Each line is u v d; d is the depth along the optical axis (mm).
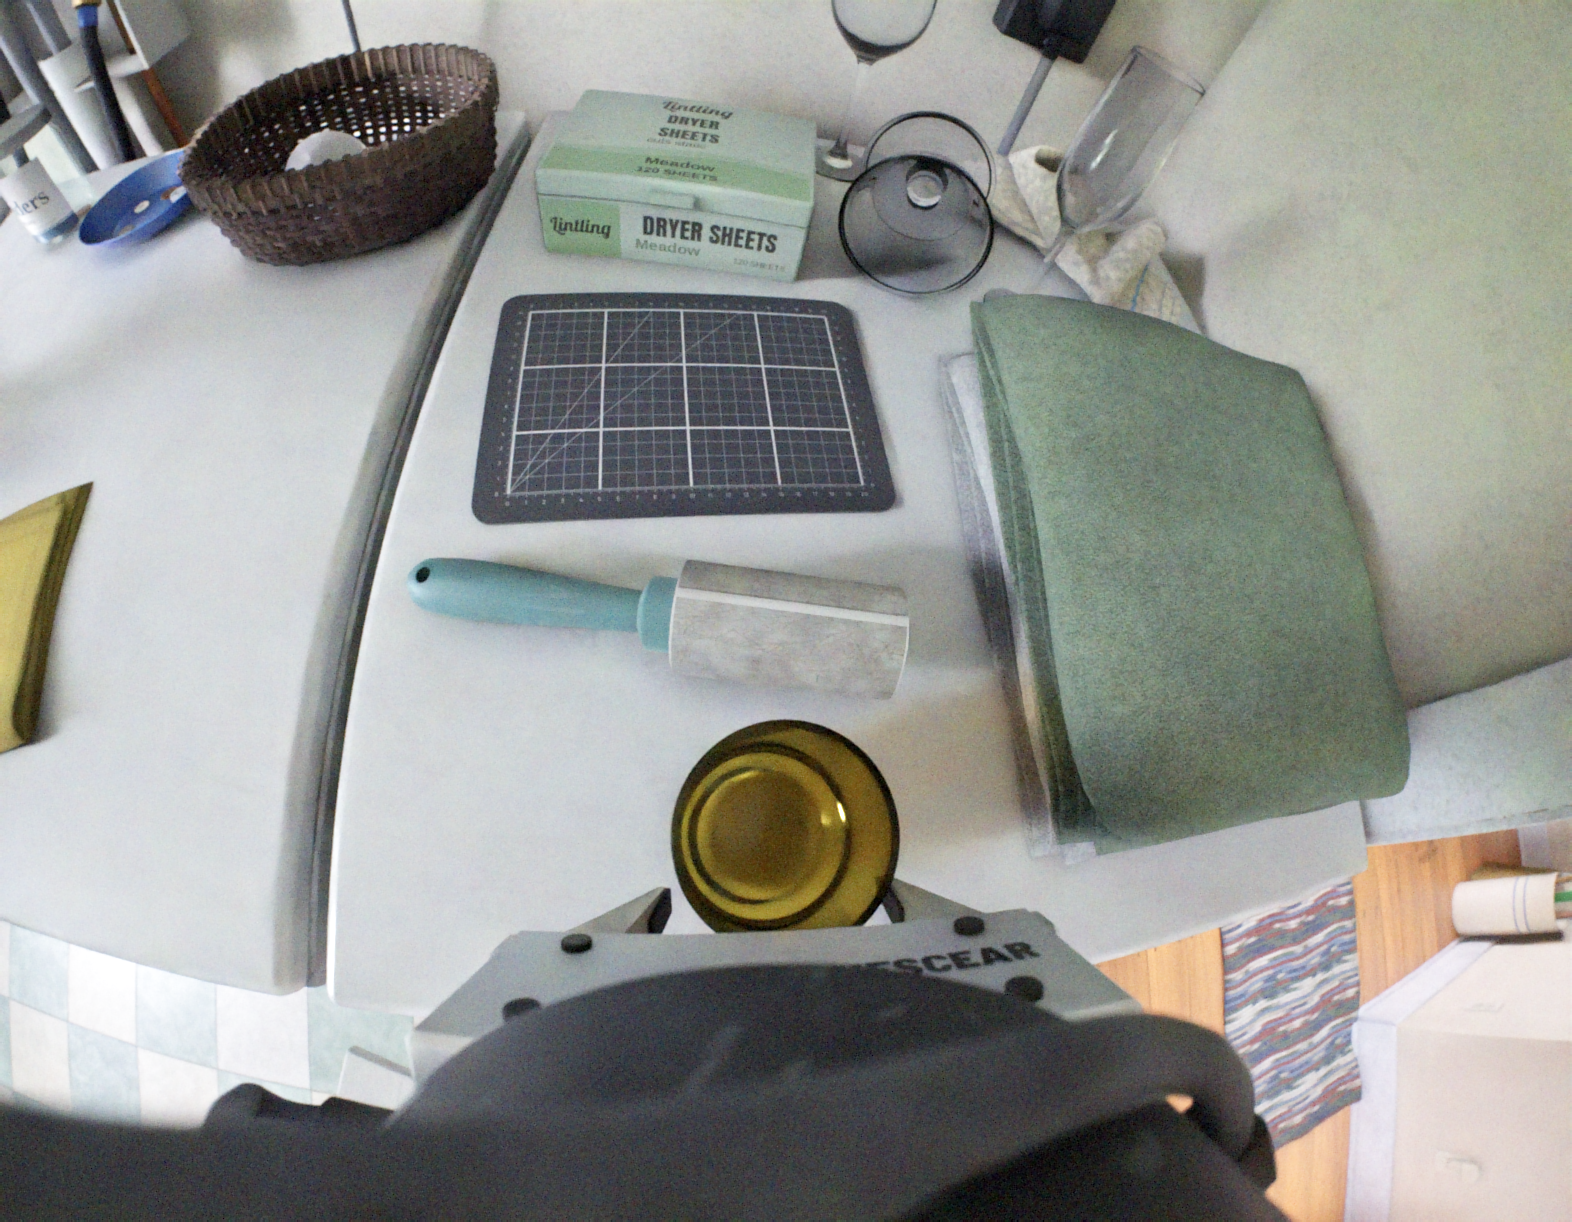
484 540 280
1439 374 302
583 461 304
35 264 269
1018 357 295
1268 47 376
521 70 469
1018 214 469
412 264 335
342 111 339
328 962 199
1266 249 449
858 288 403
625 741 261
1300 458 309
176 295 290
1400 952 1323
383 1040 832
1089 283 450
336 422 284
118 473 241
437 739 243
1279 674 251
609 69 485
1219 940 1226
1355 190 338
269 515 258
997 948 93
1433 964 1310
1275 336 457
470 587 244
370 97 343
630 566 291
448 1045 64
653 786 257
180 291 291
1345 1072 1122
